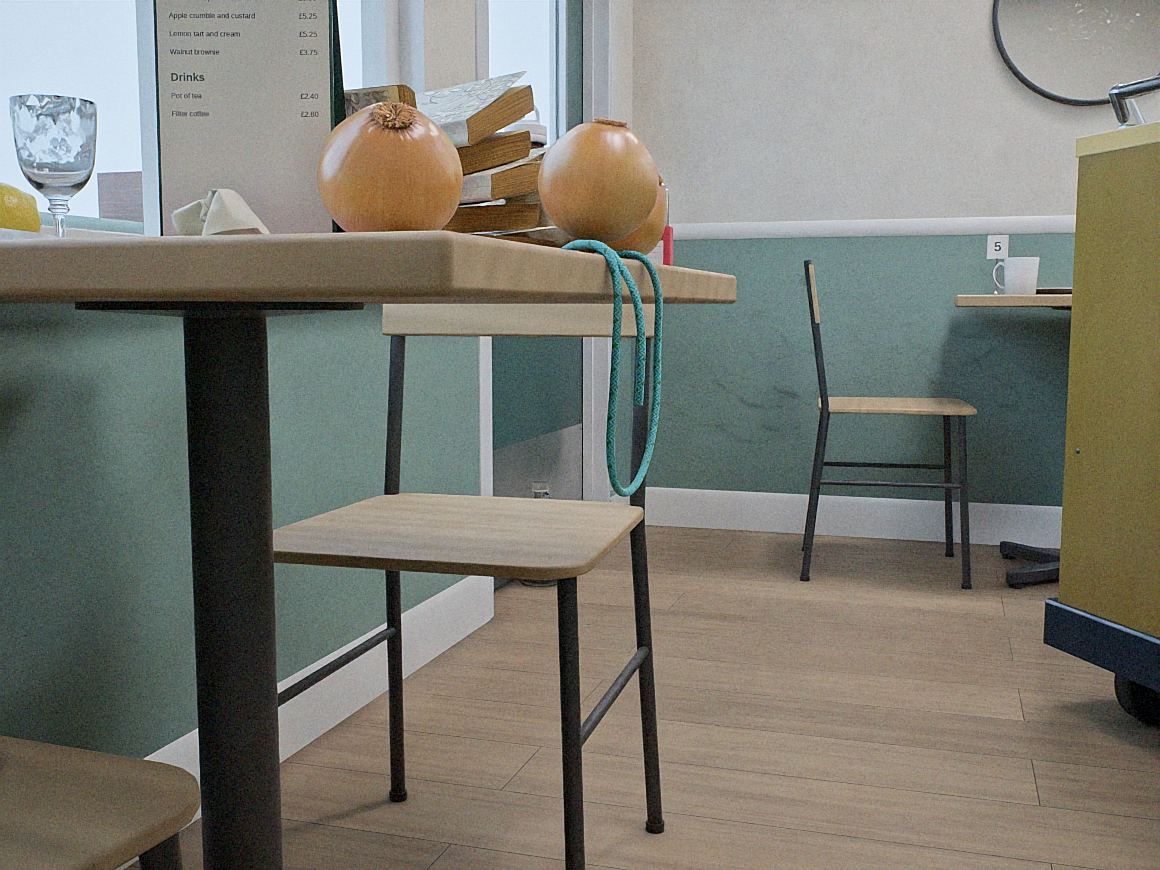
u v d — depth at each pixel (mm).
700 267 3672
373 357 2074
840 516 3617
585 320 1509
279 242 509
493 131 840
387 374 2128
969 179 3408
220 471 906
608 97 3421
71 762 647
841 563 3234
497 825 1594
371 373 2069
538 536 1289
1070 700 2104
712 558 3297
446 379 2381
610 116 3444
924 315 3486
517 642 2467
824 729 1958
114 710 1449
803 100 3525
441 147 626
